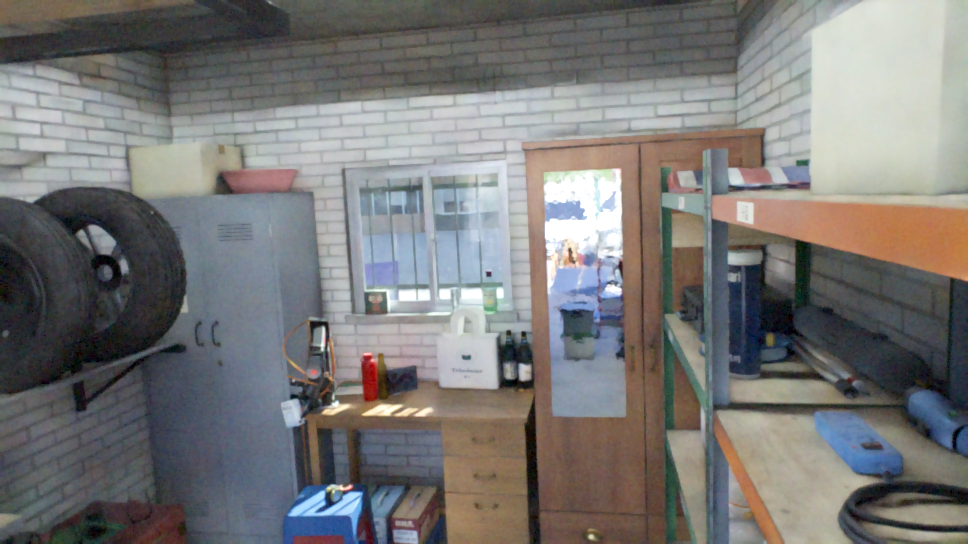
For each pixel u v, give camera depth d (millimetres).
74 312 2050
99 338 2475
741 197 926
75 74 2935
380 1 2790
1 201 2051
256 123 3500
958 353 1142
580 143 2644
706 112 3091
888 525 745
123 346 2456
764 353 1489
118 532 2581
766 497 856
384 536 2996
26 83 2681
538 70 3203
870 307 1600
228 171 3093
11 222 2027
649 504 2785
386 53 3327
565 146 2658
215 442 3255
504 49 3219
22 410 2622
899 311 1446
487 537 2948
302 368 3294
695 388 1423
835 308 1844
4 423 2541
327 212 3490
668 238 2105
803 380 1349
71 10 807
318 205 3497
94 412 2995
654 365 2666
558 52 3177
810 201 618
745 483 939
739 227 2065
